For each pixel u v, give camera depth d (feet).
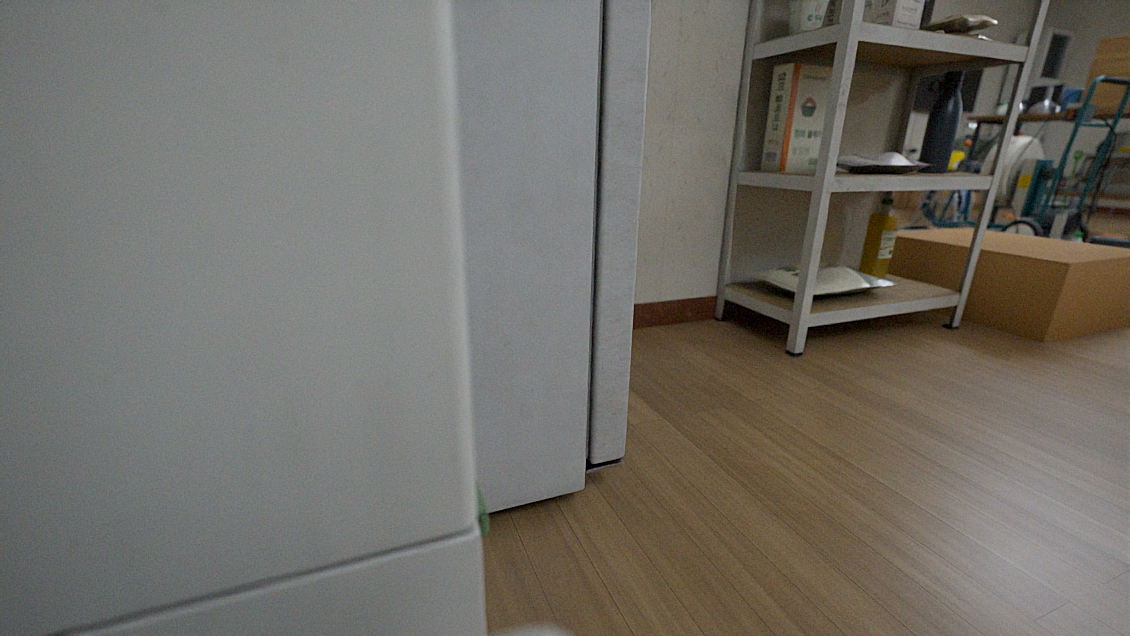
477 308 2.042
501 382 2.184
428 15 0.697
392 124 0.721
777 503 2.605
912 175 4.378
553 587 2.082
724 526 2.438
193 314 0.700
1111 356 4.627
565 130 1.956
